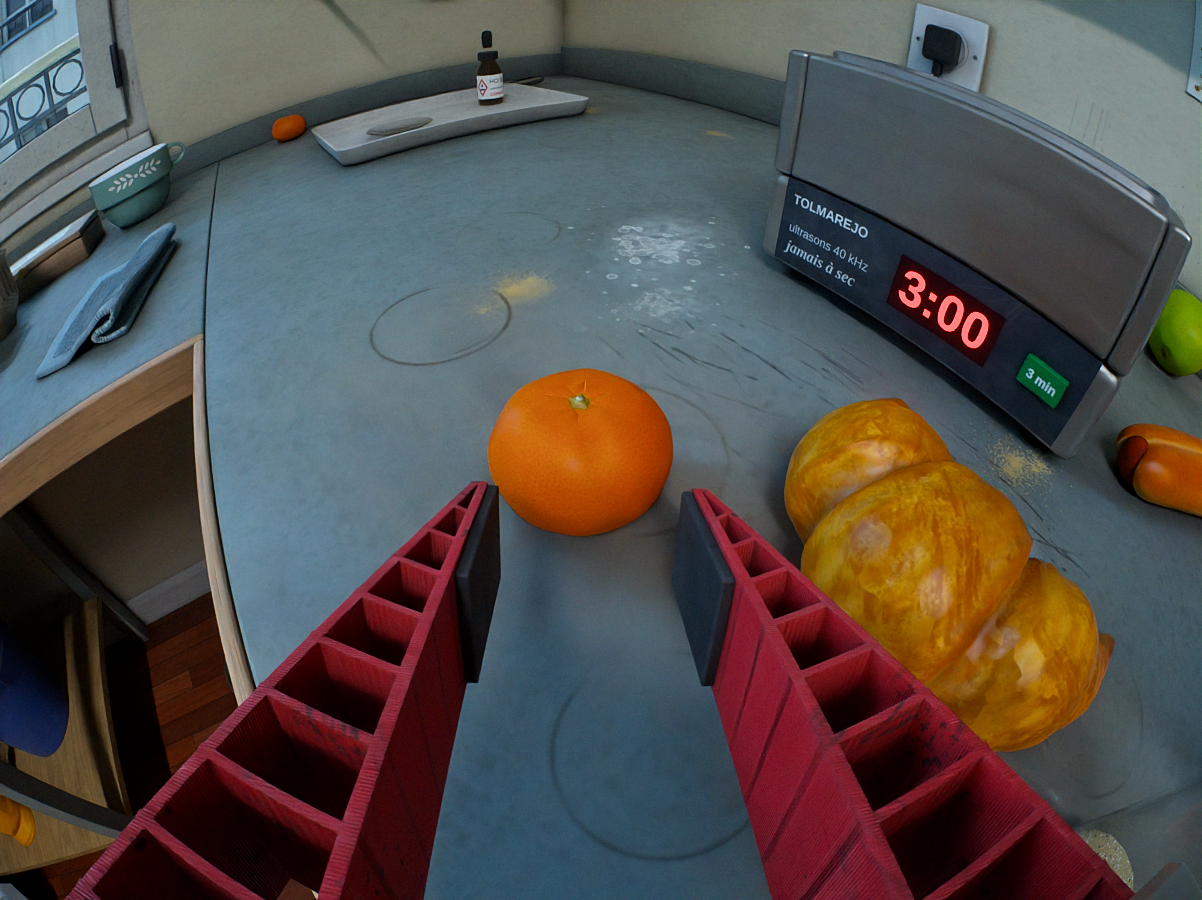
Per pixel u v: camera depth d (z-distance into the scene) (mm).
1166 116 185
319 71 615
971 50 318
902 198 187
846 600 107
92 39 325
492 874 94
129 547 864
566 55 806
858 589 104
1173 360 227
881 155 184
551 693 126
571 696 126
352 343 229
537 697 126
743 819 103
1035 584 94
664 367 215
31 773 462
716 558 77
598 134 482
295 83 605
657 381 209
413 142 461
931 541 96
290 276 281
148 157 391
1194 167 184
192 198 461
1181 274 245
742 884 92
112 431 227
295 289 269
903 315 214
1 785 241
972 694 90
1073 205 123
